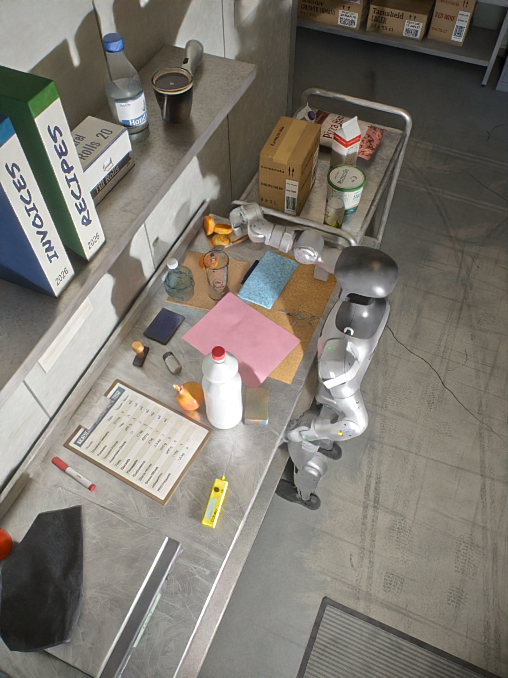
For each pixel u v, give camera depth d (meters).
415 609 1.989
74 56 1.053
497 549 2.105
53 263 0.847
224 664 1.894
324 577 2.050
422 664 1.888
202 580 1.237
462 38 3.751
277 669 1.885
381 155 2.149
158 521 1.310
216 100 1.197
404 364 2.570
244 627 1.957
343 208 1.831
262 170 1.820
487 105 3.717
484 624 1.961
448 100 3.750
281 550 2.104
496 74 3.927
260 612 1.984
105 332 1.532
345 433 1.388
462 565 2.073
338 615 1.973
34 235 0.784
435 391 2.490
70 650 1.089
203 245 1.813
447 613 1.981
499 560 2.082
